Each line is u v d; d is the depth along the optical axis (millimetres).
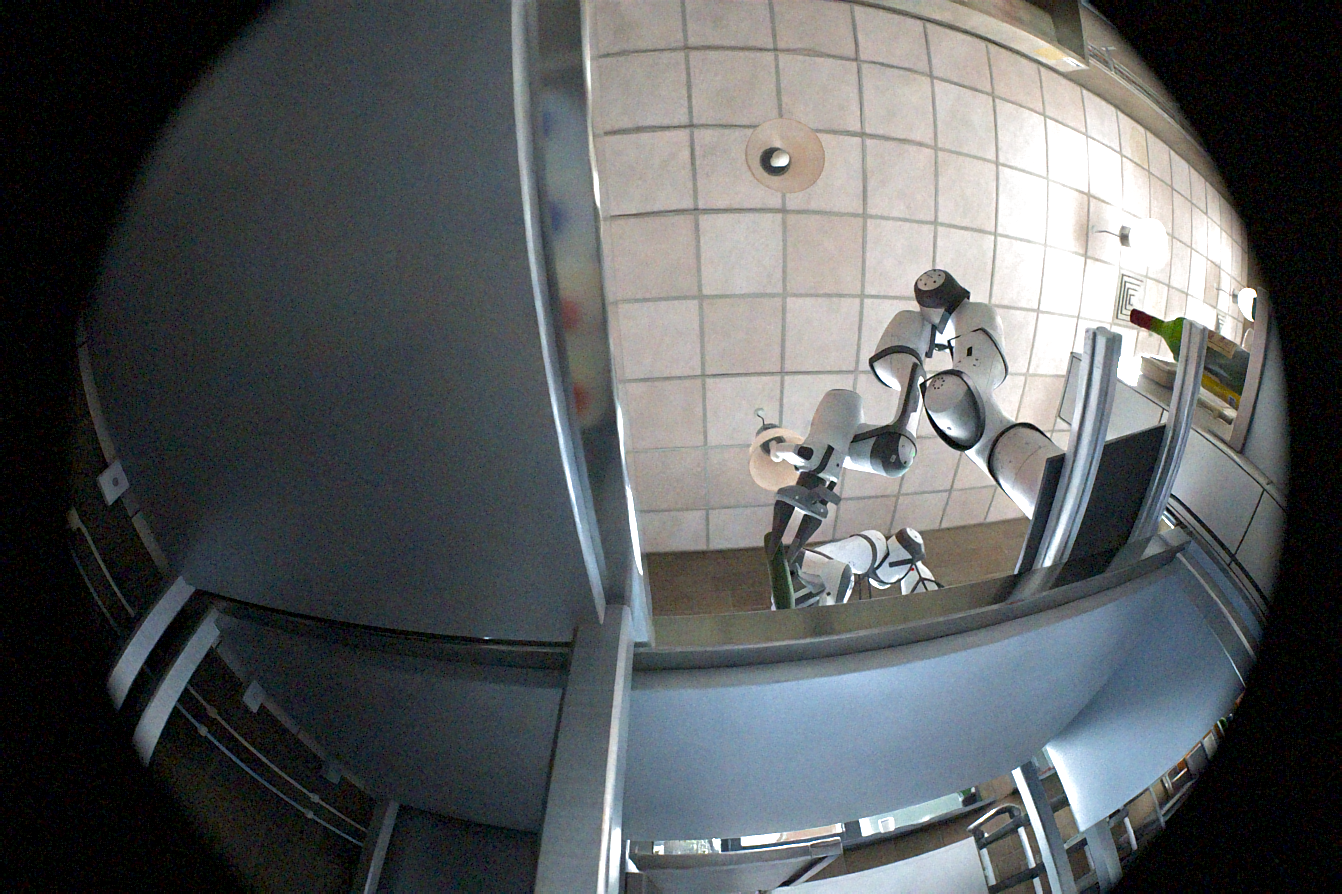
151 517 277
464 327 204
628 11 1984
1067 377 665
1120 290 2748
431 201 172
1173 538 355
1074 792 478
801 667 360
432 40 129
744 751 420
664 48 2144
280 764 447
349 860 490
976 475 3764
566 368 238
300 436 231
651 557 4090
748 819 571
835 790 516
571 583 287
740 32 2072
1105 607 342
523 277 193
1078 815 434
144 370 194
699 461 3664
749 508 3899
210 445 233
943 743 462
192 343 191
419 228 178
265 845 311
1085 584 348
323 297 190
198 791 237
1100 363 273
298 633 378
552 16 144
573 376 241
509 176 169
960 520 4029
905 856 1588
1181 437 303
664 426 3510
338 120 142
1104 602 344
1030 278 2824
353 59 125
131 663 193
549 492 251
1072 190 2379
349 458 240
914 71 2106
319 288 187
